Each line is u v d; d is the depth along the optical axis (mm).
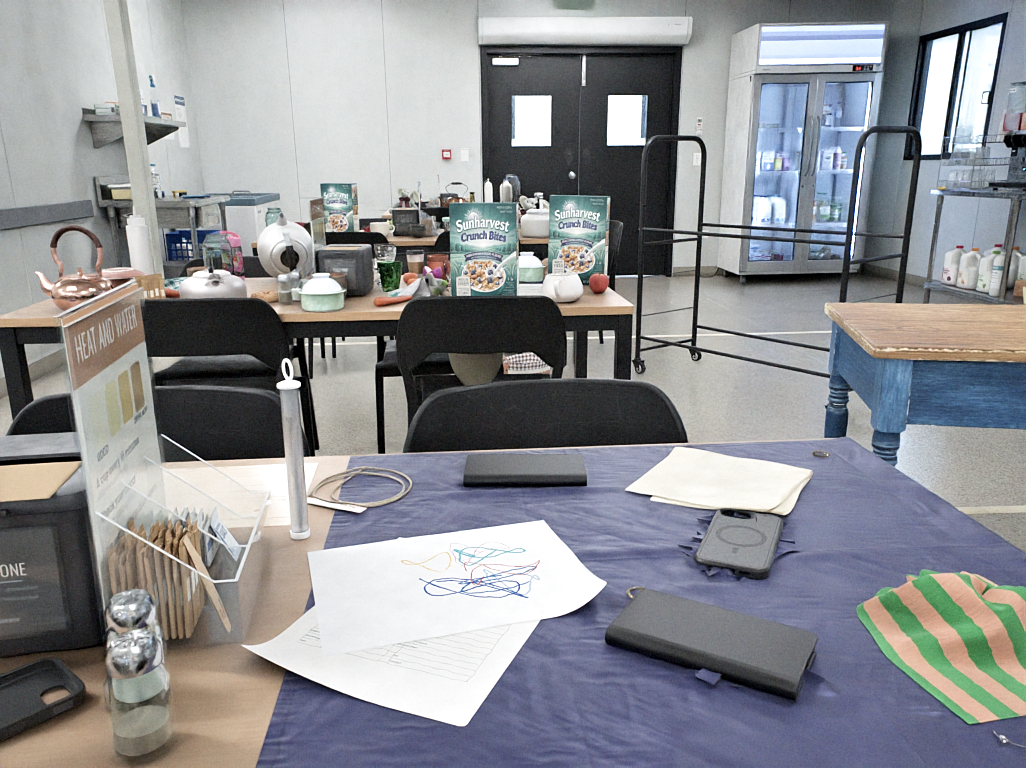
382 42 7799
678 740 641
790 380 4568
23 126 4666
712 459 1212
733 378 4618
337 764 619
